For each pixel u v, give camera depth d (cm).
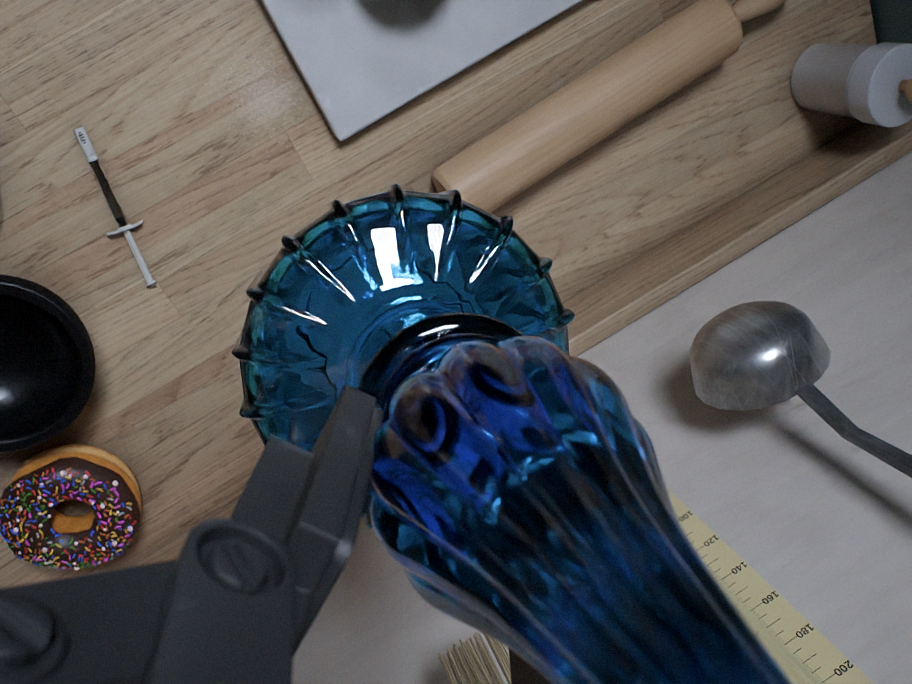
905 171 68.1
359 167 60.7
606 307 67.4
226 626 7.0
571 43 62.4
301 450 11.2
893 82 61.8
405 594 53.3
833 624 39.0
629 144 67.4
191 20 53.3
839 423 43.6
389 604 53.1
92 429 61.7
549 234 68.2
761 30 67.3
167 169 56.3
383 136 60.4
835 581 40.8
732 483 48.9
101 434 62.1
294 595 7.8
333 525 8.7
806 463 47.7
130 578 7.7
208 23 53.7
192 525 67.6
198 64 54.4
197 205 57.9
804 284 61.6
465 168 59.0
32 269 55.9
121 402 61.6
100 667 6.7
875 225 63.8
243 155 57.7
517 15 58.4
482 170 58.9
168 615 6.8
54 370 56.5
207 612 7.1
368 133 60.0
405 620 51.4
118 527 60.0
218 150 57.0
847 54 64.6
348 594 55.6
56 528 60.7
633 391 60.1
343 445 10.3
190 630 6.8
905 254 59.3
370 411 11.5
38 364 56.5
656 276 68.0
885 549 41.0
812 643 32.8
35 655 6.4
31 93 51.8
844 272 60.7
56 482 57.5
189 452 65.0
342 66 55.8
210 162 57.1
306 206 60.5
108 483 59.3
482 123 62.5
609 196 68.6
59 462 58.1
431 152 62.1
